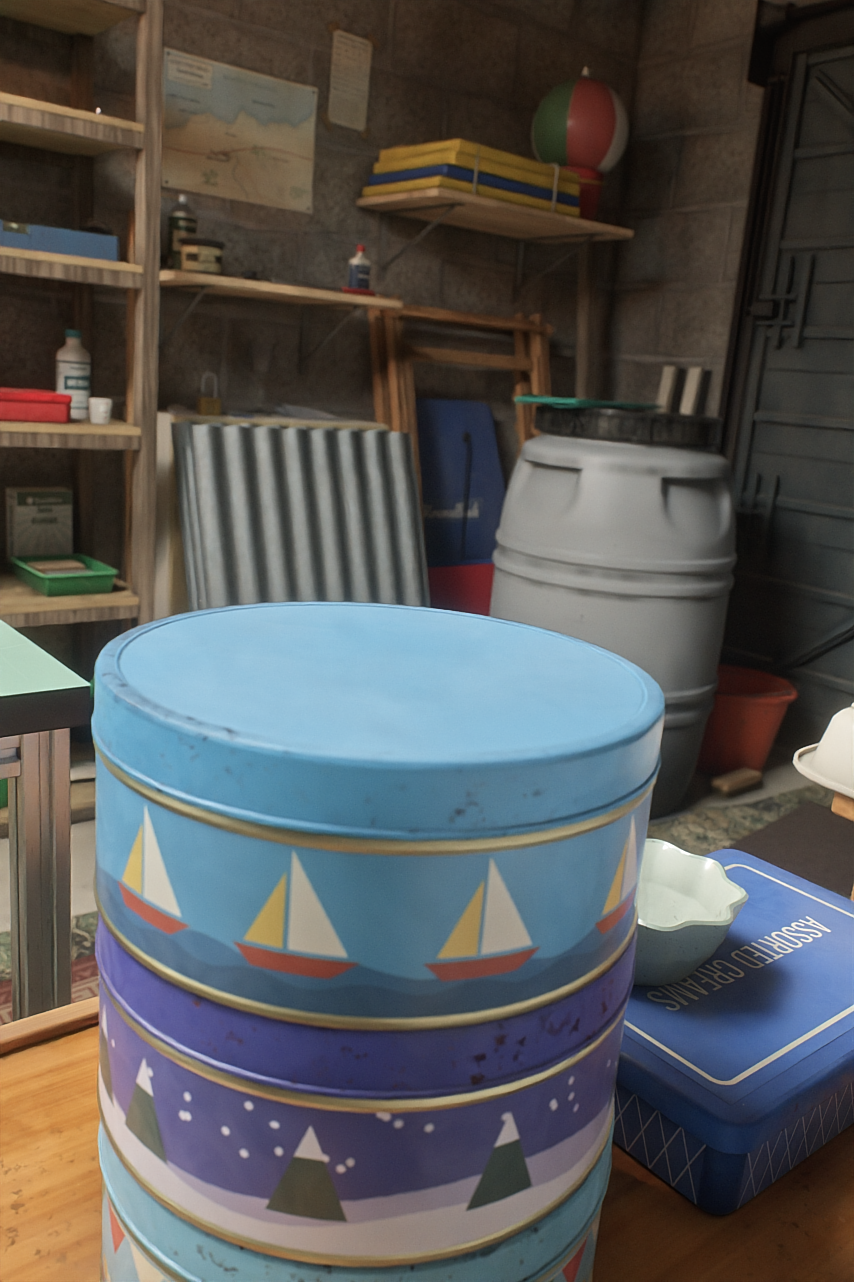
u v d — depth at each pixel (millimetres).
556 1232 372
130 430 2150
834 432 2952
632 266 3416
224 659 387
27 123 1895
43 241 1992
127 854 342
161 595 2480
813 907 678
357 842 303
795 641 3109
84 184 2314
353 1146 328
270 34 2565
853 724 772
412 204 2712
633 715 359
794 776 2935
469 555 3241
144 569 2239
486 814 307
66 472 2513
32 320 2382
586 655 435
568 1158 369
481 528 3257
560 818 320
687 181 3221
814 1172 520
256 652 400
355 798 300
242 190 2612
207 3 2456
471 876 311
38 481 2477
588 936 346
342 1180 331
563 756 315
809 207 2949
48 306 2396
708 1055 516
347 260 2845
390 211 2844
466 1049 326
